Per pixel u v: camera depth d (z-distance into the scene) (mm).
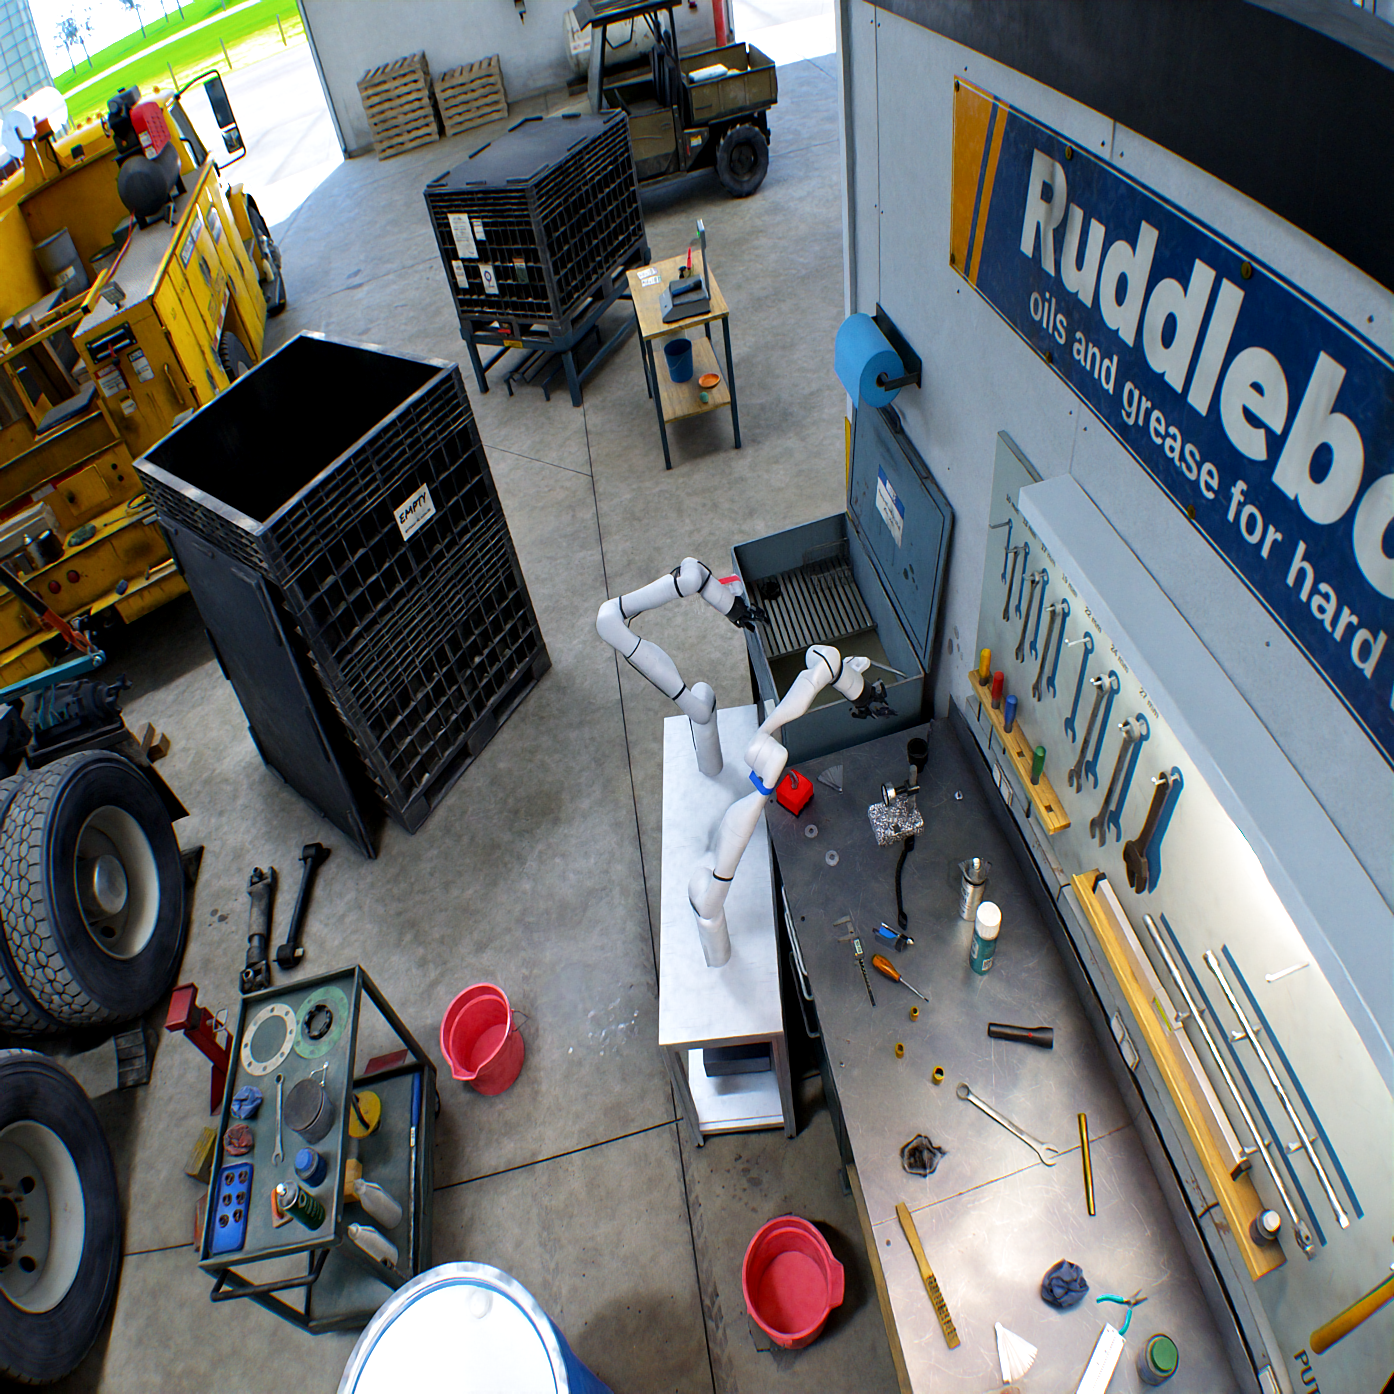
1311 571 1065
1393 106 728
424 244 9932
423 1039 3309
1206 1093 1469
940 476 2470
